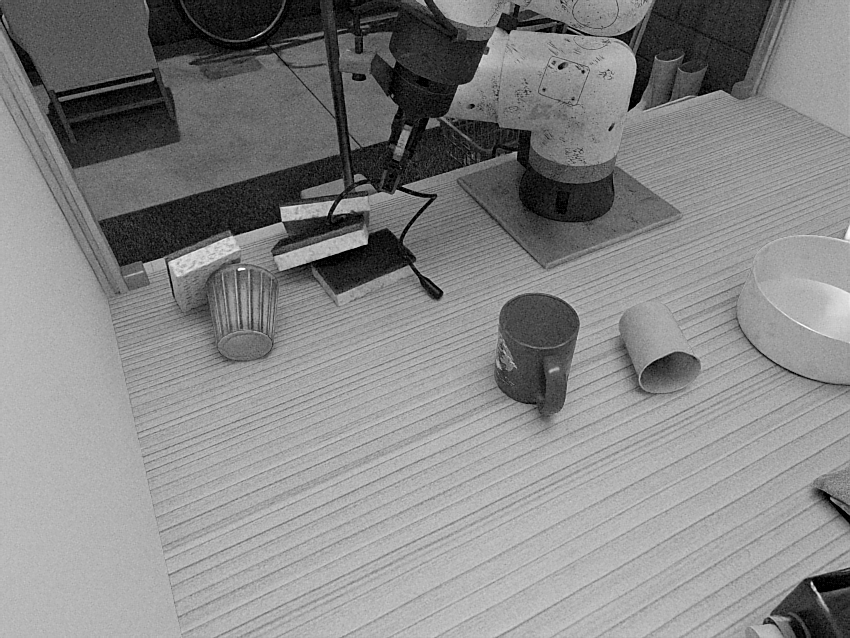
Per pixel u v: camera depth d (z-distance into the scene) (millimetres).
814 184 1058
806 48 1182
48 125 708
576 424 716
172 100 3069
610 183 972
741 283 883
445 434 709
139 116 2955
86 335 641
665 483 661
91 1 2478
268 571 600
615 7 582
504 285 888
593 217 975
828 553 604
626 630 557
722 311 844
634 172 1093
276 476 674
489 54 864
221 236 775
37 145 715
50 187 750
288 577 596
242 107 3004
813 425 710
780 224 980
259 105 3017
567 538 619
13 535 297
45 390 433
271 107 3000
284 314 853
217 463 687
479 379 766
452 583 589
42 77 2590
